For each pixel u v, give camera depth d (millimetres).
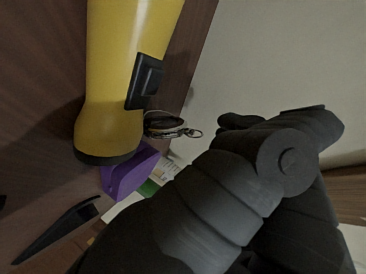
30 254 159
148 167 167
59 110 65
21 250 152
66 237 263
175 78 123
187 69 127
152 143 223
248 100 147
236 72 132
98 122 60
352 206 158
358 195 142
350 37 80
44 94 55
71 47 51
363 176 124
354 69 88
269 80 121
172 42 87
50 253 942
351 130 114
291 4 83
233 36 112
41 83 52
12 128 56
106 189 182
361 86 92
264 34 100
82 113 62
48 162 85
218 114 188
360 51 82
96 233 1063
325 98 108
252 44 109
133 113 65
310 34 88
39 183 93
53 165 90
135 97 56
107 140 66
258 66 118
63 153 88
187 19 82
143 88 52
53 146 78
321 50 90
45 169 87
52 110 63
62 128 74
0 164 63
